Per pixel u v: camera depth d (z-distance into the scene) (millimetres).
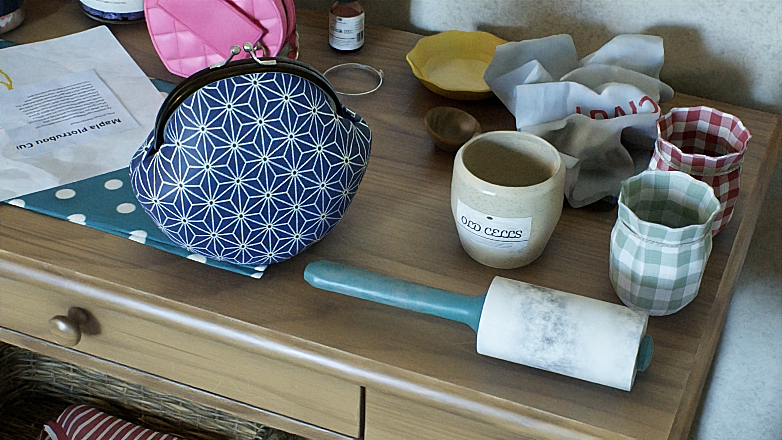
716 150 1023
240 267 976
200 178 913
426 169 1080
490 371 900
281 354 921
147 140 944
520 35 1237
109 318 1022
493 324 879
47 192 1038
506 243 957
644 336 875
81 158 1074
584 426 865
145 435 1536
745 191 1068
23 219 1015
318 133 925
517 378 896
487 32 1248
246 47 899
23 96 1141
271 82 911
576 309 873
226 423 1555
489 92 1137
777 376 1343
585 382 895
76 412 1565
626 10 1183
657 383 896
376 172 1074
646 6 1174
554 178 945
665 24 1177
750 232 1037
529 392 886
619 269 936
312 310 943
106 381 1596
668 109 1159
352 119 966
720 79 1186
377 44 1231
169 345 1014
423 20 1267
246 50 900
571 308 874
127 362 1043
